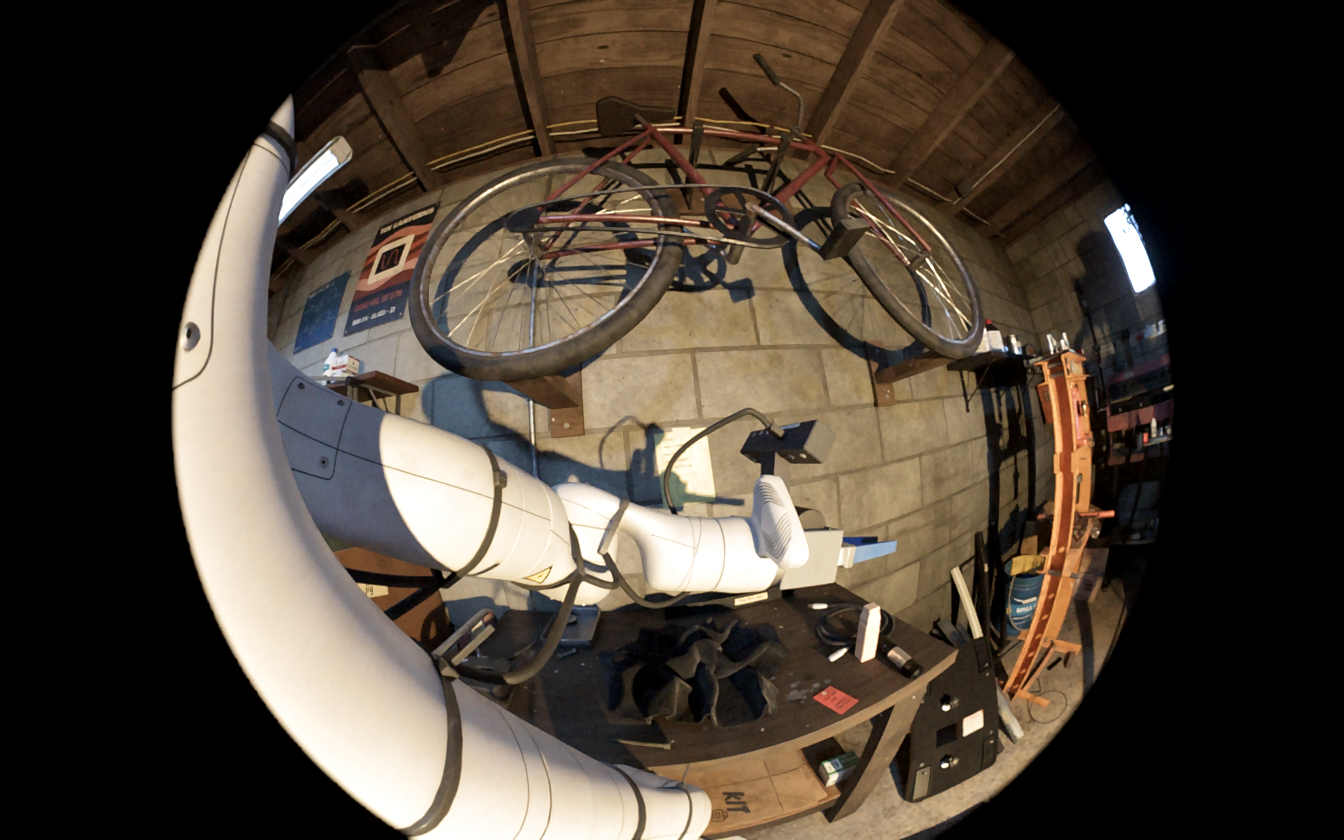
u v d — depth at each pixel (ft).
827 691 1.055
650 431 2.725
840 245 1.354
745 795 1.129
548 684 1.323
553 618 2.144
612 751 0.813
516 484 0.459
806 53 1.722
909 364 2.385
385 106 1.090
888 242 2.131
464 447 0.391
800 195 3.329
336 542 1.793
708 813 0.312
